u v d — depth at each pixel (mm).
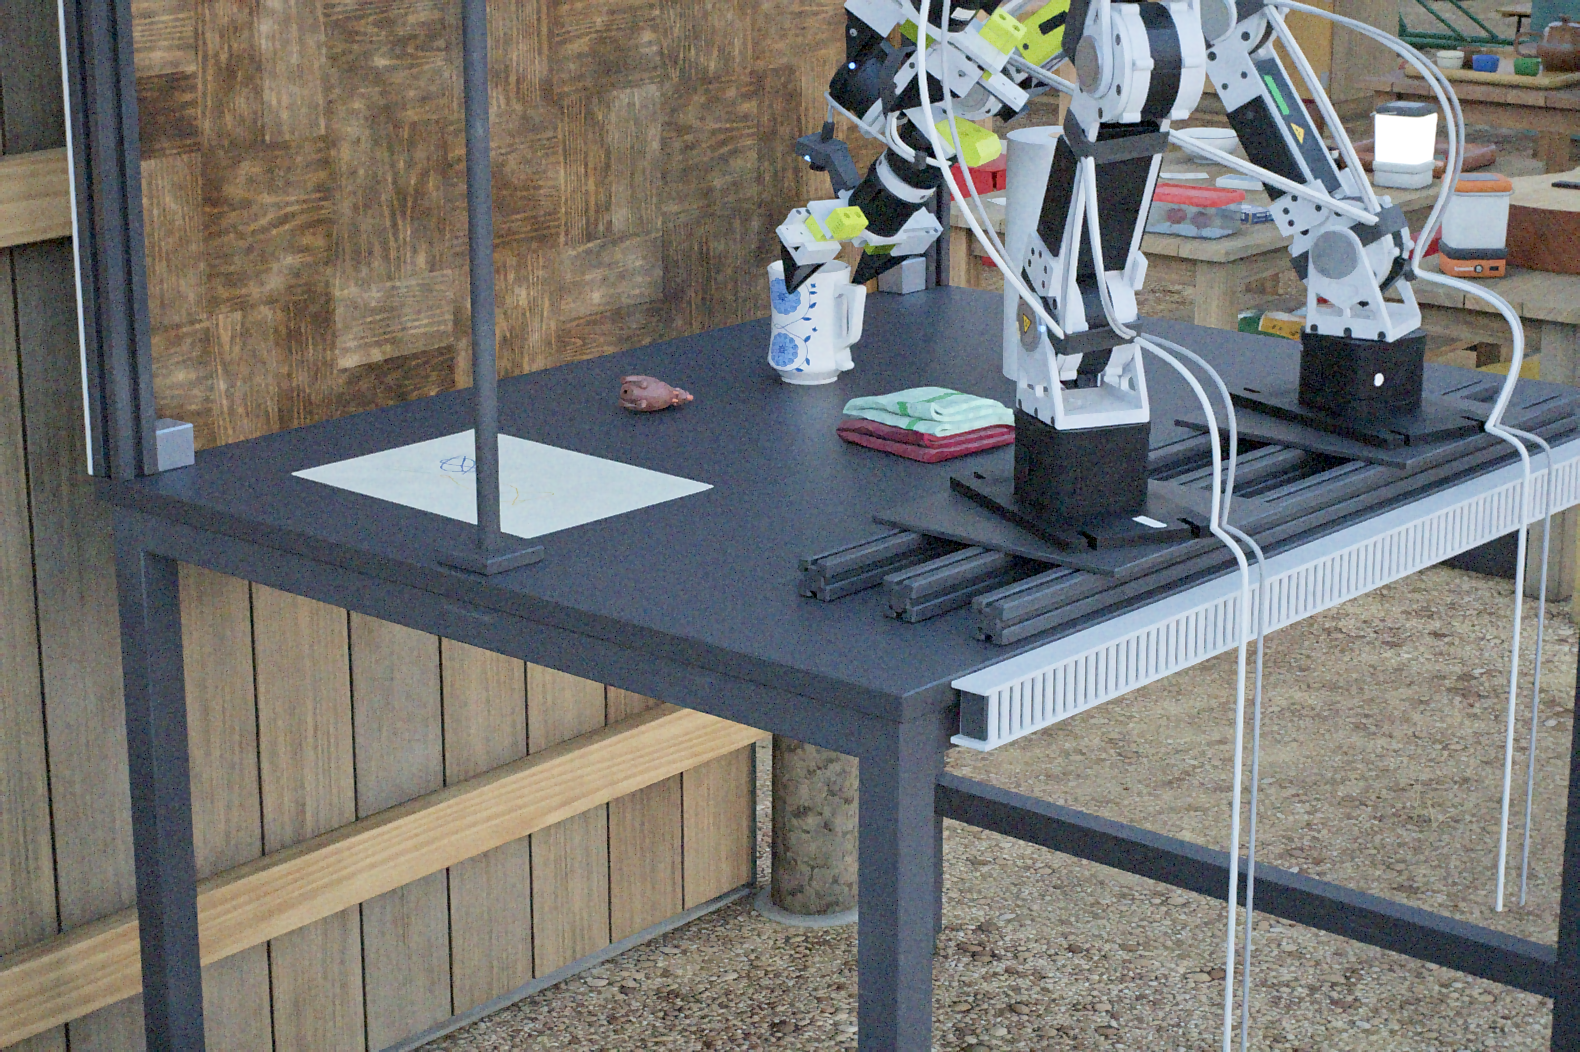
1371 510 2540
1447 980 3553
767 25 3201
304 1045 3216
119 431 2620
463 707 3315
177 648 2697
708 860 3688
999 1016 3462
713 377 3007
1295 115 2672
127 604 2678
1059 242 2313
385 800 3247
